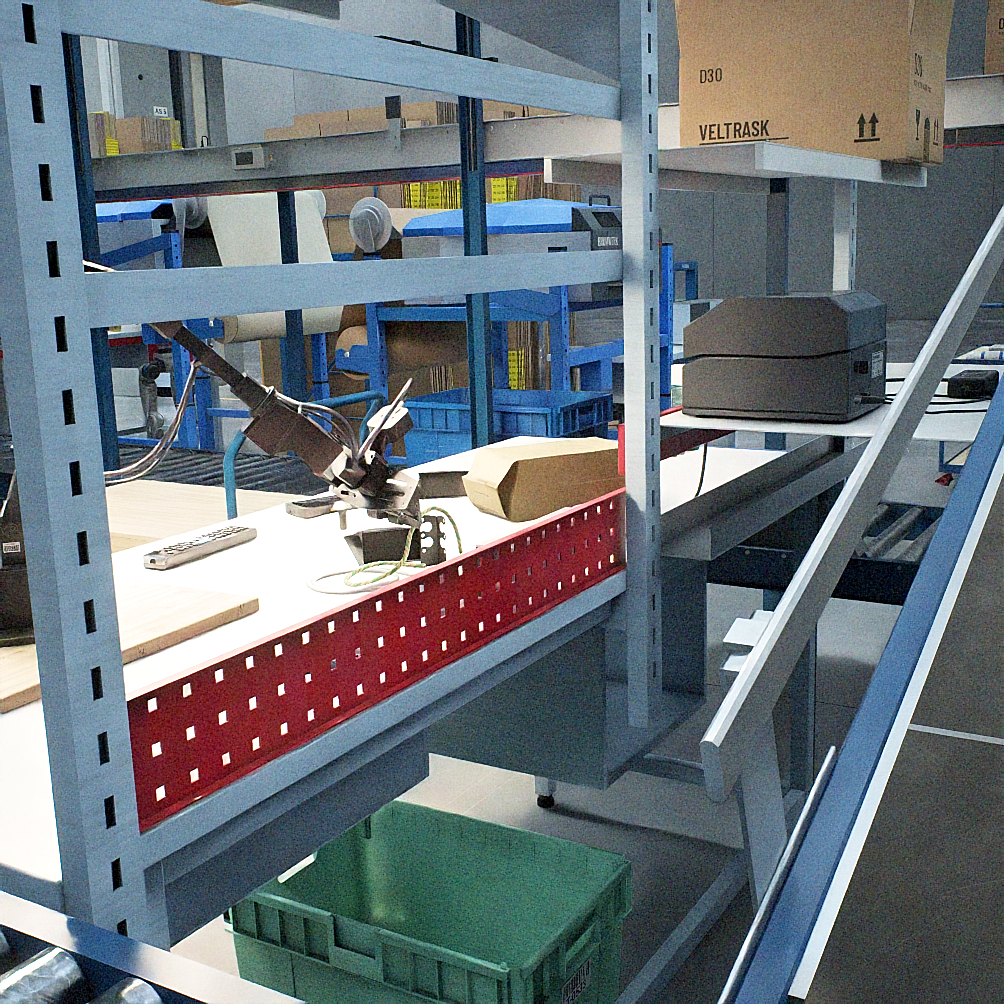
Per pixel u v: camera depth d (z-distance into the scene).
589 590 1.636
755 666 0.651
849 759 0.897
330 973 1.995
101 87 11.628
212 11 0.977
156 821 0.991
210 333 5.338
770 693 0.669
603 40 1.623
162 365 7.618
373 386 4.880
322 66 1.095
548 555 1.548
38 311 0.822
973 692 0.928
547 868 2.198
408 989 1.898
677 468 2.487
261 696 1.104
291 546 1.929
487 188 7.378
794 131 2.112
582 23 1.633
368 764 1.537
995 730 0.888
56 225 0.829
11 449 1.448
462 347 5.517
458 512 2.139
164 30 0.936
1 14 0.781
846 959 0.742
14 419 0.842
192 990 0.781
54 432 0.841
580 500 2.095
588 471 2.091
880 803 0.848
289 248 4.815
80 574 0.869
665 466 2.513
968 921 0.749
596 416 3.947
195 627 1.486
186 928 1.282
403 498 1.617
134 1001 0.768
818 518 2.846
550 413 3.705
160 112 12.120
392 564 1.760
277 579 1.737
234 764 1.080
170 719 1.010
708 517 1.959
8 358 0.833
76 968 0.814
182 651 1.433
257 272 1.044
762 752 0.768
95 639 0.885
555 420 3.720
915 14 1.994
